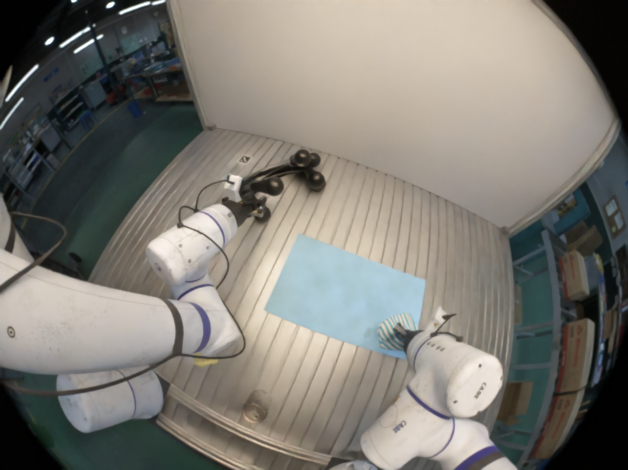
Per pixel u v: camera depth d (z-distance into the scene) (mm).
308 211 741
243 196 548
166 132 2353
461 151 588
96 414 152
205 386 444
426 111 539
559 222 865
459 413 141
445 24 269
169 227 686
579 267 533
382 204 774
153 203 738
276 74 628
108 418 178
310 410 432
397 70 467
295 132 861
